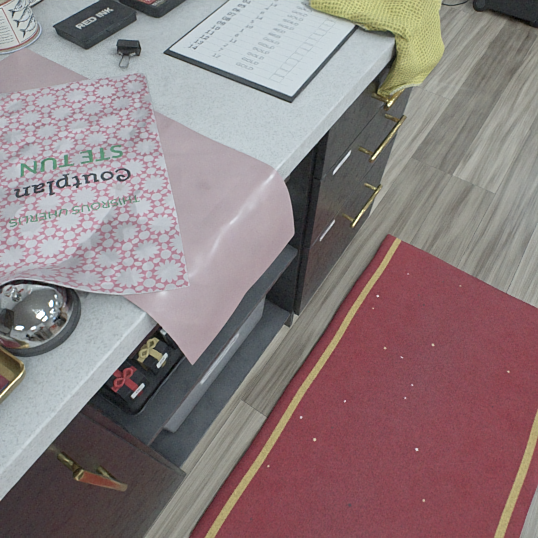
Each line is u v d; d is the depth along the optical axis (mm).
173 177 534
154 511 987
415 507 1136
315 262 1134
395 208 1668
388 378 1315
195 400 1129
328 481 1166
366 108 823
